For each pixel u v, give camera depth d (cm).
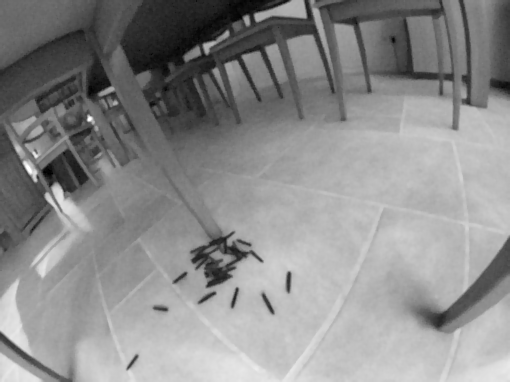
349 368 14.9
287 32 67.2
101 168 187.7
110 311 29.9
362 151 48.4
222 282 30.1
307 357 17.7
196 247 39.3
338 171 44.9
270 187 48.5
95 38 15.8
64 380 13.8
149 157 123.1
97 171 184.5
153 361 20.5
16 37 6.0
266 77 222.2
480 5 20.3
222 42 79.2
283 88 177.6
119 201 77.2
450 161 33.1
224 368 18.7
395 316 17.5
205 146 95.2
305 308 23.0
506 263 5.5
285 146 65.2
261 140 76.6
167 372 18.9
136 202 69.0
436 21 42.4
